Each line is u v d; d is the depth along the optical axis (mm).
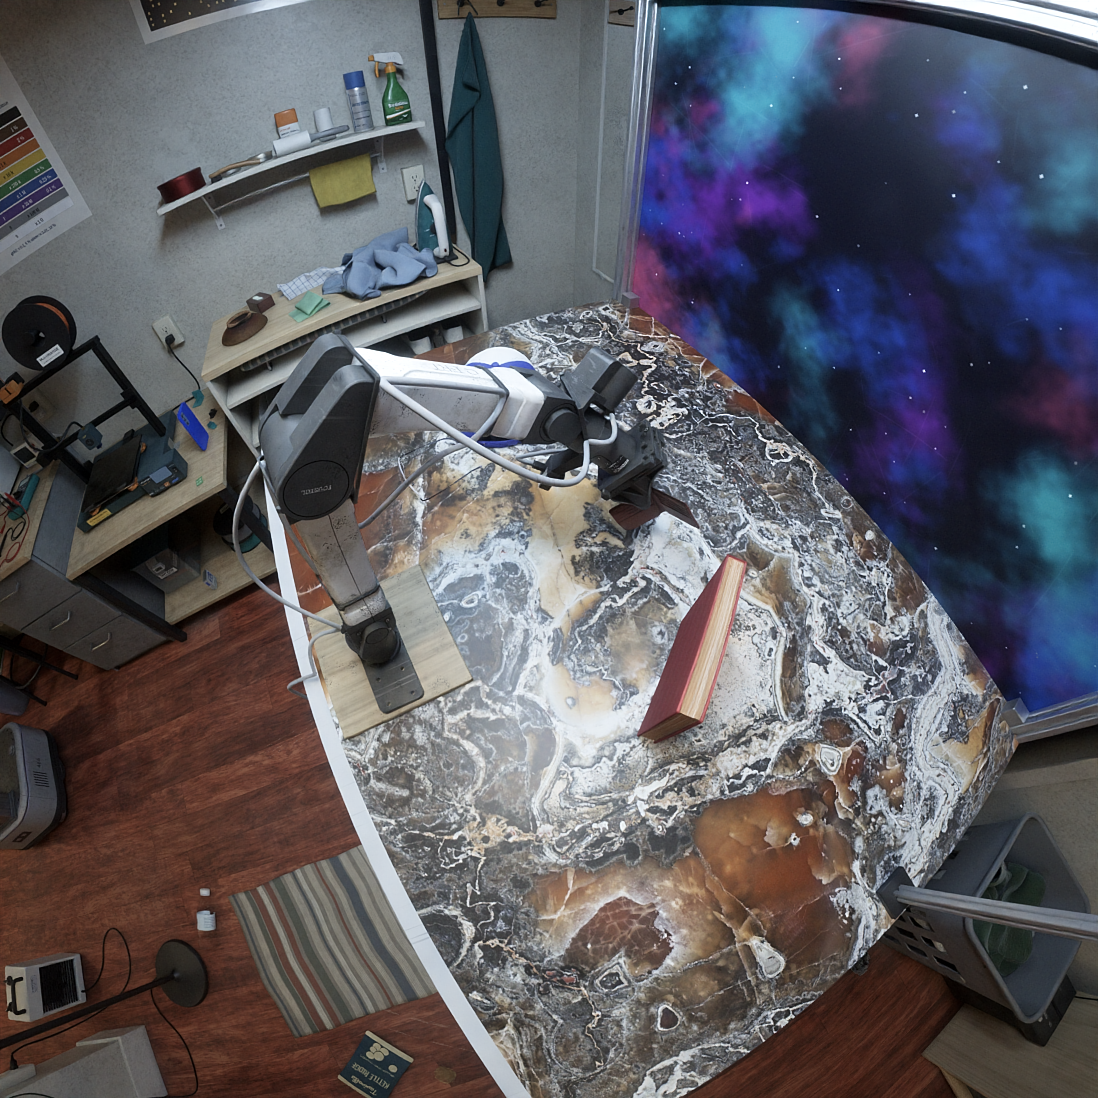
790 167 520
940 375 491
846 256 537
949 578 608
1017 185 251
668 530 733
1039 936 454
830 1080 596
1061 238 239
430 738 561
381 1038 742
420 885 453
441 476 799
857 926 385
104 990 639
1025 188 245
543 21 792
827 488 785
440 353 1009
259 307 1079
